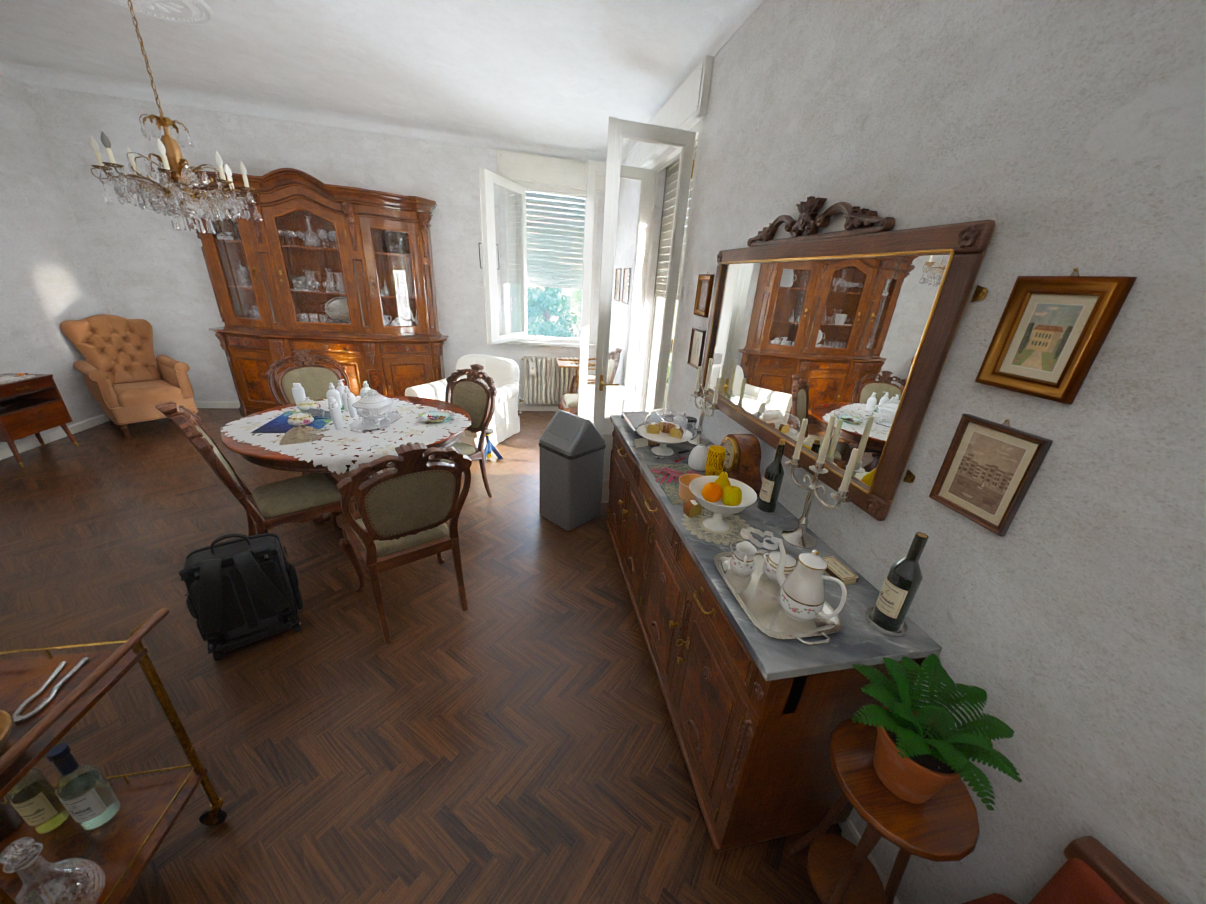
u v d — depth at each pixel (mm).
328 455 2226
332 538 2830
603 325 2949
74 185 3999
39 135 3797
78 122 3844
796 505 1718
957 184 1064
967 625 1056
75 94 3773
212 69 3359
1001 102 964
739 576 1322
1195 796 698
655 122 3267
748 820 1301
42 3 2599
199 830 1361
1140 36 747
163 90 3841
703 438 2443
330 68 3174
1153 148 734
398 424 2744
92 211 4096
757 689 1087
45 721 791
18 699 949
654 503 1951
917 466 1184
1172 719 722
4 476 3243
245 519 2956
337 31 2648
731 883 1337
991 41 983
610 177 2603
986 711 1015
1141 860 761
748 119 2037
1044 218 888
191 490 3256
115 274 4317
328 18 2513
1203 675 688
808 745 1201
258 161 4207
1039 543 905
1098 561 812
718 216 2363
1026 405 925
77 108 3809
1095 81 806
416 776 1551
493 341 4641
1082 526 835
